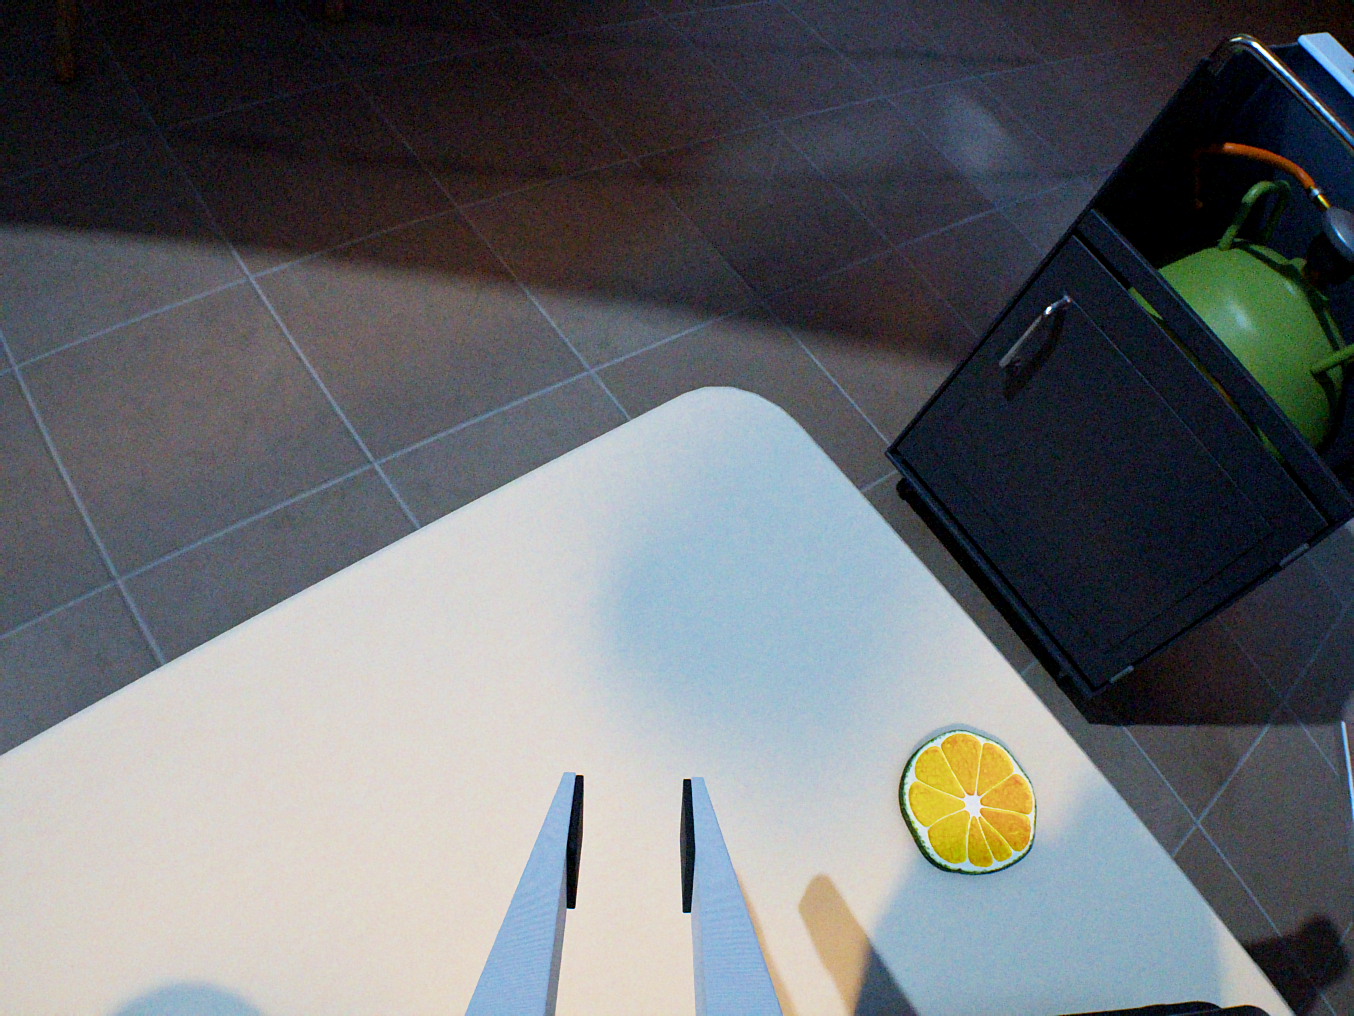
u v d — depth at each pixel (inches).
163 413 47.79
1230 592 43.27
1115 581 47.78
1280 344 40.32
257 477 47.75
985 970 14.82
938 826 15.72
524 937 7.90
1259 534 41.02
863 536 18.27
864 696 16.63
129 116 56.46
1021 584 52.40
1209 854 53.62
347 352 52.82
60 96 55.69
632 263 62.27
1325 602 67.81
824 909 14.60
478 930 13.03
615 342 58.66
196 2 63.32
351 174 59.19
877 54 84.68
